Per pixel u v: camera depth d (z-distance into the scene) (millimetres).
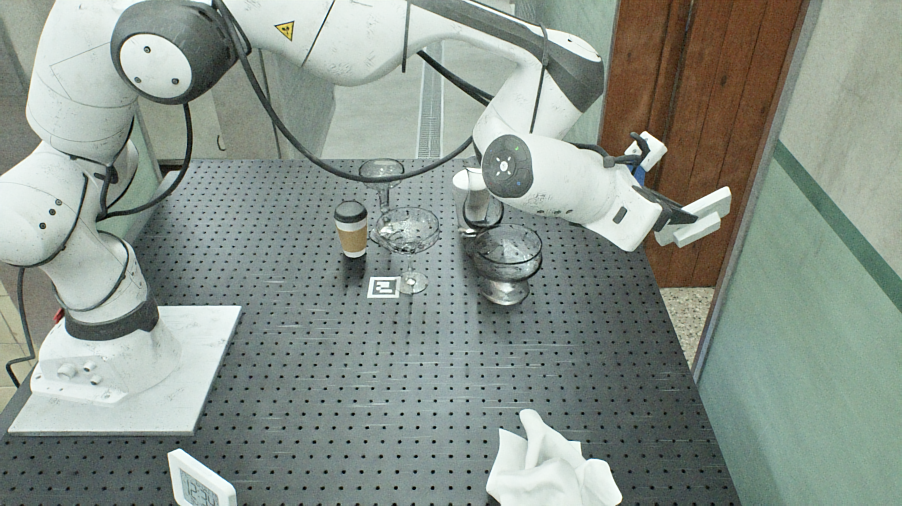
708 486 901
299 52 684
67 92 717
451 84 4022
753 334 1056
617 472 919
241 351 1112
